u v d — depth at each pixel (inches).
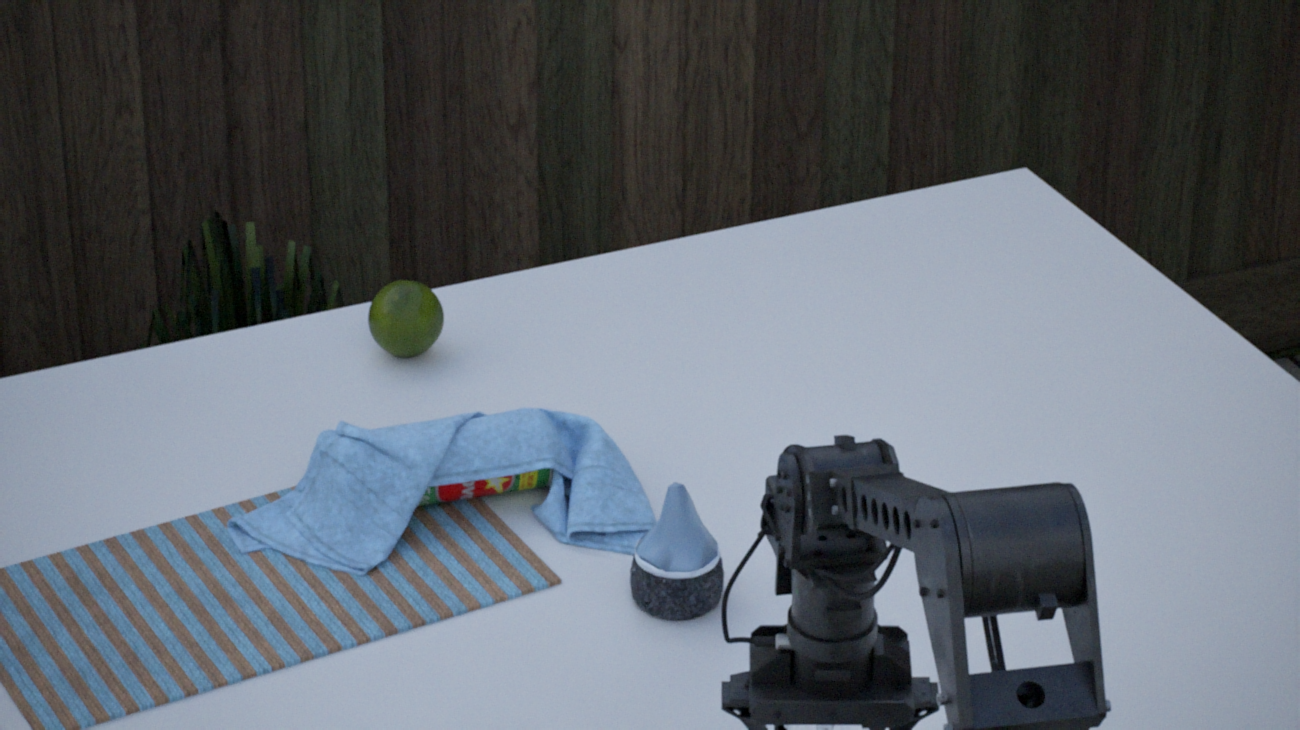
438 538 104.73
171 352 115.90
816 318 118.74
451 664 98.63
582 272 121.78
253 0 141.26
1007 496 66.68
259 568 102.99
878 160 160.14
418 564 103.33
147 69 140.77
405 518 104.05
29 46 137.51
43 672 97.62
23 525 105.38
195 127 142.93
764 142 156.96
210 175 144.34
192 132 143.00
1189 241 171.67
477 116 149.20
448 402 112.93
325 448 104.59
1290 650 99.73
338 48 144.24
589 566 103.65
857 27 155.94
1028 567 66.05
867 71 157.36
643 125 153.31
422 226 150.66
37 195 141.10
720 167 156.36
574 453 108.64
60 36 138.20
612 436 110.98
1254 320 176.43
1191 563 104.15
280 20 142.17
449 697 97.08
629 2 149.79
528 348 116.47
